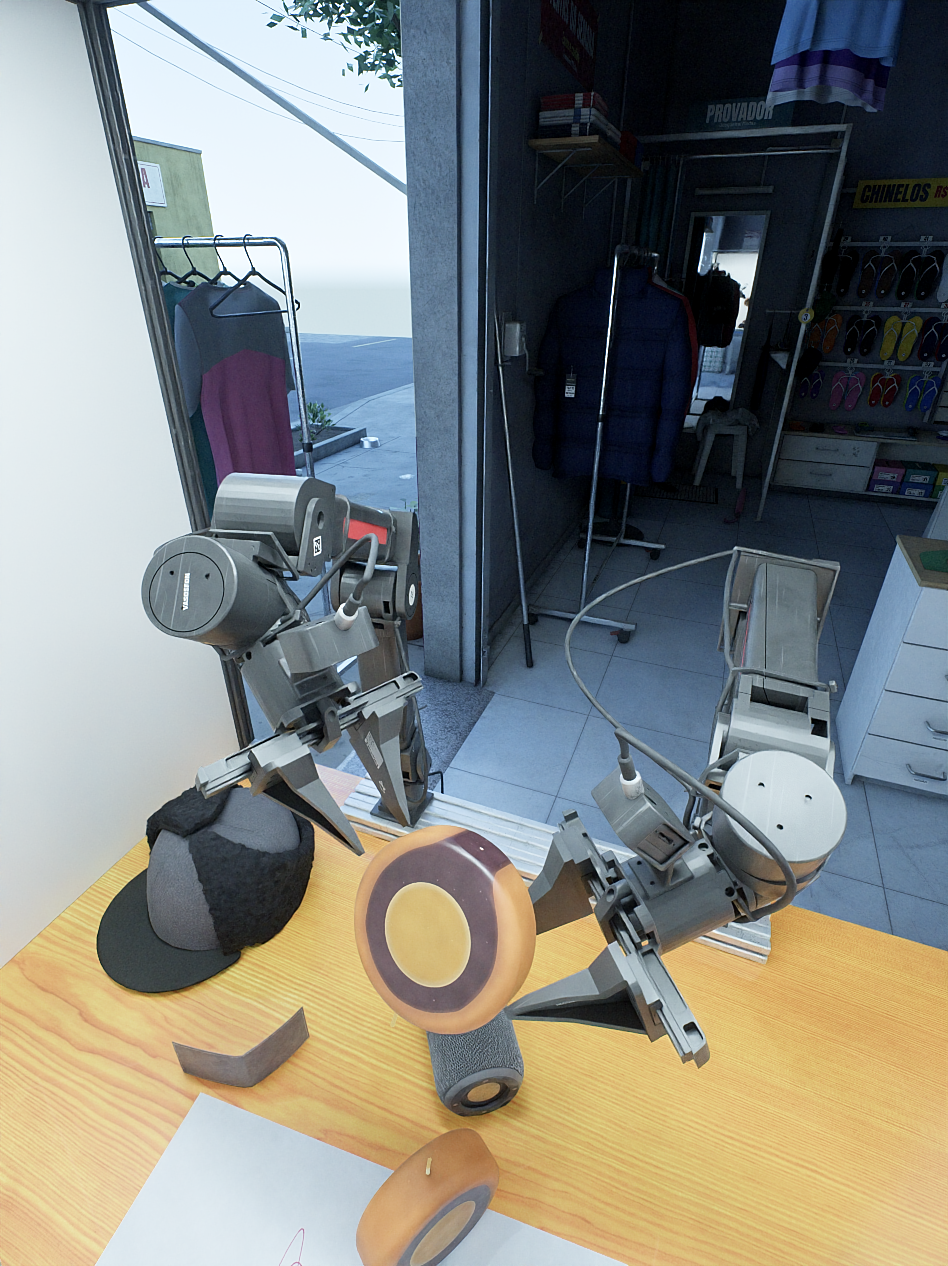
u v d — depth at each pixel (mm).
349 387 8890
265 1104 627
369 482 4914
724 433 4692
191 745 978
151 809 925
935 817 1917
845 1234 542
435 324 1924
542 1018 376
